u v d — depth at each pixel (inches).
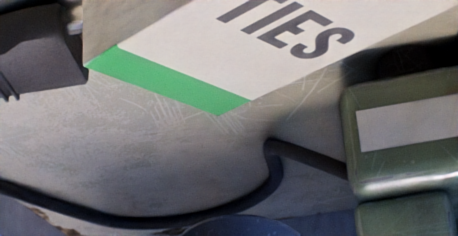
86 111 13.57
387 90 12.03
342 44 9.33
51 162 15.23
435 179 11.54
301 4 8.58
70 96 13.09
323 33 9.10
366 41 9.30
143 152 15.11
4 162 15.10
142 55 9.25
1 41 10.55
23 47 10.50
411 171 11.56
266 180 16.53
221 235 5.70
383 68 12.46
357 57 12.62
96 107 13.47
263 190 16.63
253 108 13.87
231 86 10.01
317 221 18.81
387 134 11.78
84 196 16.78
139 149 14.98
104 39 9.22
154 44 9.07
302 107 13.96
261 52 9.37
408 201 11.69
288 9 8.64
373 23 8.98
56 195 16.64
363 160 11.76
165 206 17.55
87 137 14.42
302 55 9.48
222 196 17.26
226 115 14.03
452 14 11.71
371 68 12.95
